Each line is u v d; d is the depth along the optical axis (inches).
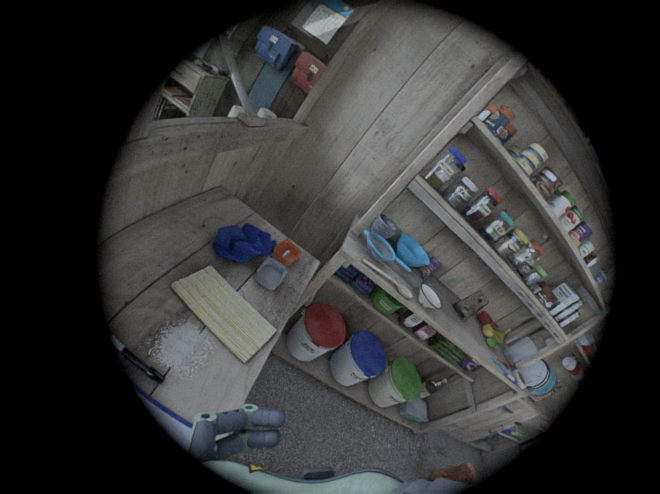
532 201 37.29
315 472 3.58
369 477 3.00
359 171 46.78
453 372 74.11
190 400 14.24
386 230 44.95
